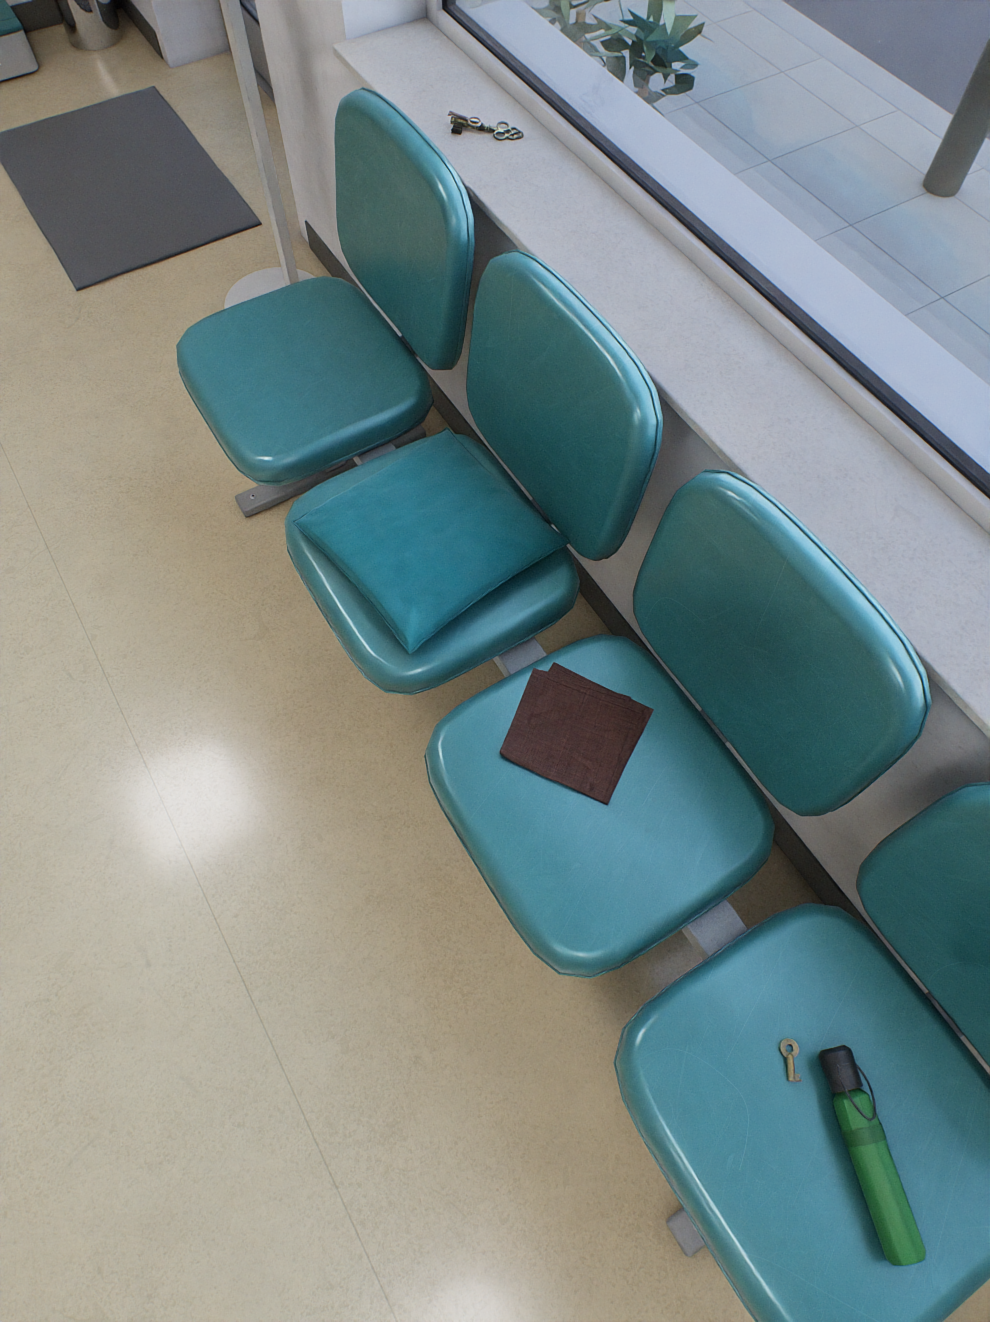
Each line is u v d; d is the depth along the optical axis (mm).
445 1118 1534
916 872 1132
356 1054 1582
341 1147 1510
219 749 1866
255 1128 1522
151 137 2930
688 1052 1191
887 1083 1175
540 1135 1524
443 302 1609
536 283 1366
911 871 1138
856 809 1476
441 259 1560
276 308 1895
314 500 1643
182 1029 1598
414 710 1918
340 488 1657
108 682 1940
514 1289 1417
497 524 1529
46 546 2116
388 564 1498
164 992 1628
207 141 2931
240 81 2039
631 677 1466
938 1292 1063
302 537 1608
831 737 1172
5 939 1670
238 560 2105
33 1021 1600
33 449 2265
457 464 1611
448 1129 1526
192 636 2000
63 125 2951
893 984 1234
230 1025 1602
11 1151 1500
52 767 1841
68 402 2347
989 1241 1088
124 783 1826
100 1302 1400
